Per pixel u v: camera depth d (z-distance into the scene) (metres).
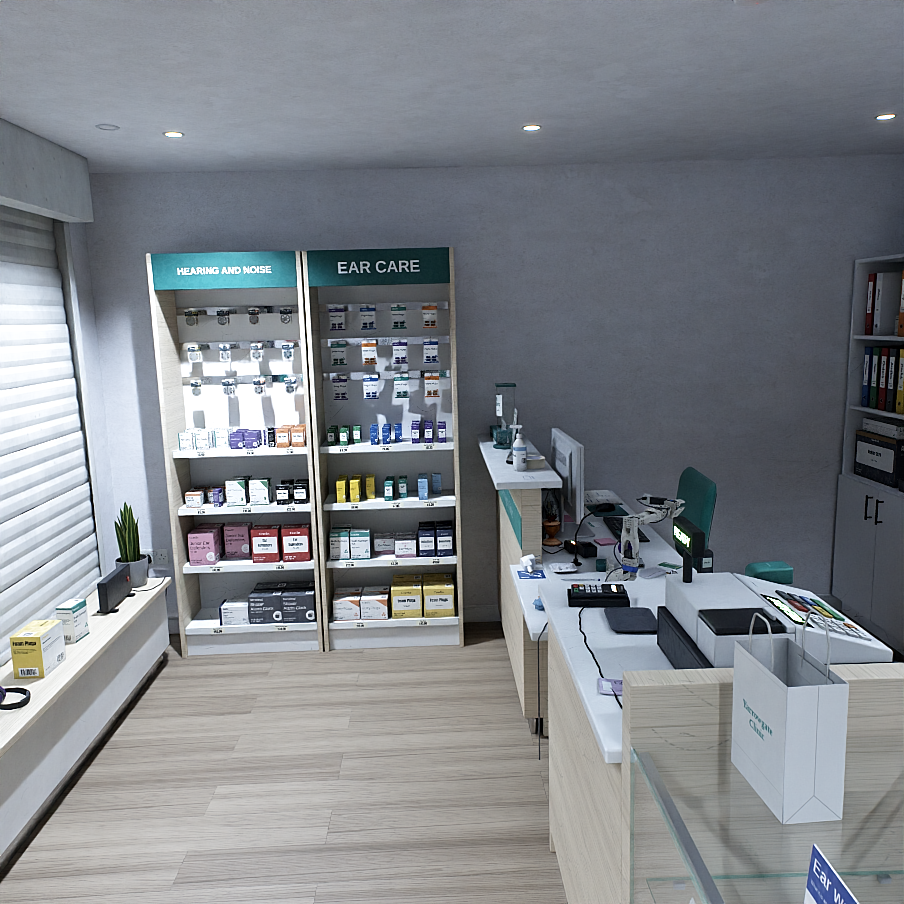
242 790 2.929
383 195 4.065
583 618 2.132
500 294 4.166
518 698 3.560
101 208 4.038
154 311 3.794
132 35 2.118
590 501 4.064
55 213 3.378
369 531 4.116
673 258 4.160
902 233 4.173
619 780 1.520
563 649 1.957
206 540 4.072
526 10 2.007
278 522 4.305
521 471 3.235
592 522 3.702
